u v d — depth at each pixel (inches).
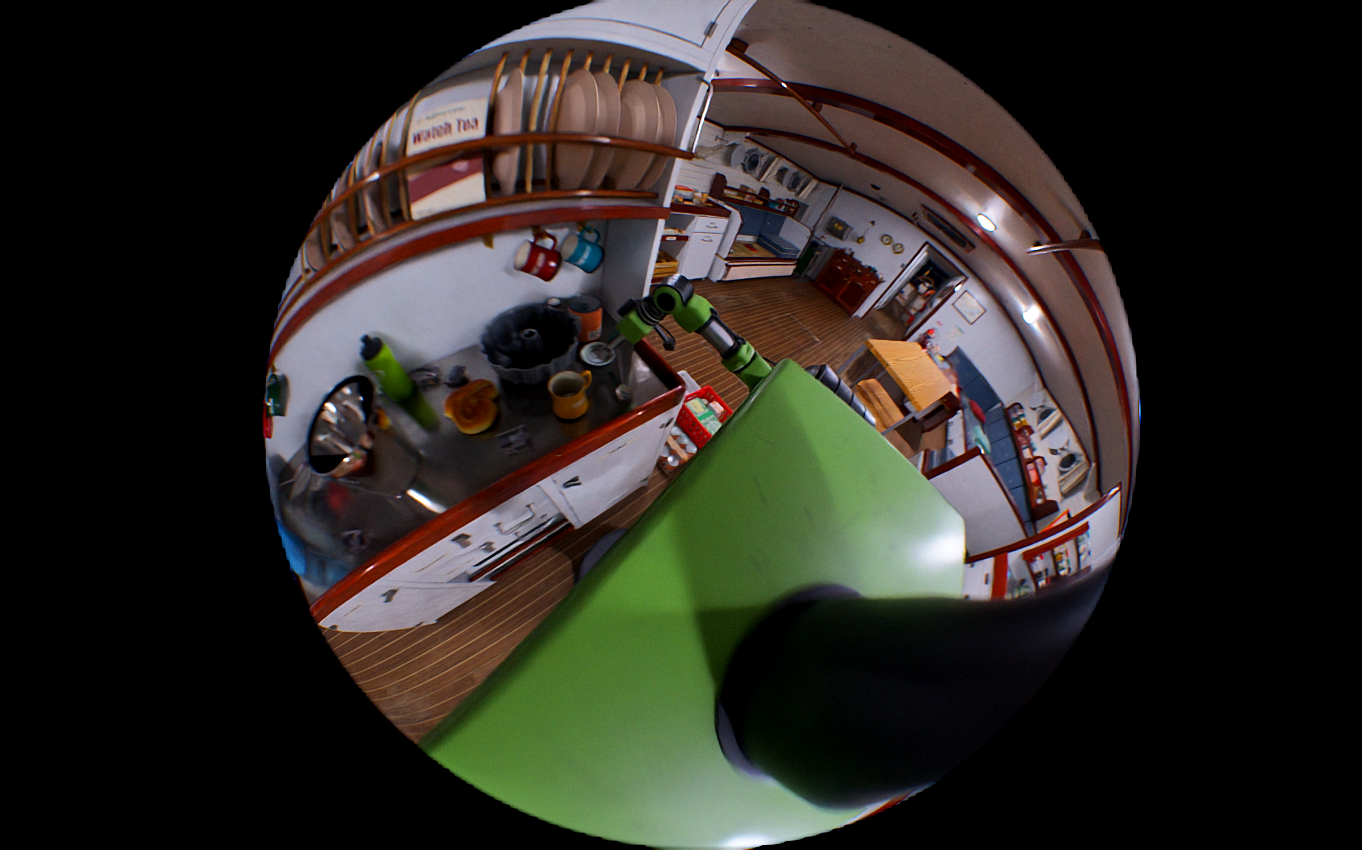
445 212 8.44
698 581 2.81
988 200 22.77
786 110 39.56
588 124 9.04
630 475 40.65
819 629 2.10
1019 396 104.62
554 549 43.71
